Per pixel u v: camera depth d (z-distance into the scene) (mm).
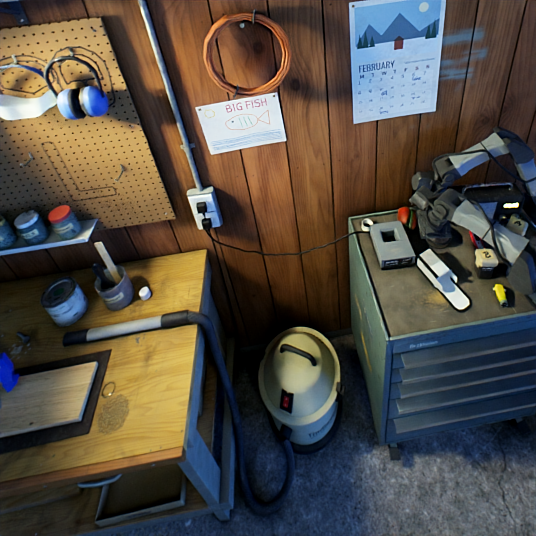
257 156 1264
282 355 1465
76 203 1234
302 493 1436
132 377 1083
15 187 1172
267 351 1573
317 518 1375
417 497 1399
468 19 1103
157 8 974
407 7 1058
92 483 957
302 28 1052
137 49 1023
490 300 1119
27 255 1362
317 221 1465
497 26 1127
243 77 1107
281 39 1002
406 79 1179
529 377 1266
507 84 1243
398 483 1436
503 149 1184
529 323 1092
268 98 1152
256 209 1390
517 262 904
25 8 934
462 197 1056
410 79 1181
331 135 1257
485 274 1166
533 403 1333
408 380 1107
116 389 1059
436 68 1172
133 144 1146
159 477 1346
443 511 1362
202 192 1279
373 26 1075
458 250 1278
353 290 1576
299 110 1191
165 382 1063
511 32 1144
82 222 1268
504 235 948
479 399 1336
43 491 1317
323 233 1505
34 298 1338
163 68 1040
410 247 1239
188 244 1439
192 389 1065
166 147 1199
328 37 1075
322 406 1387
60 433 978
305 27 1052
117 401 1030
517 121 1330
